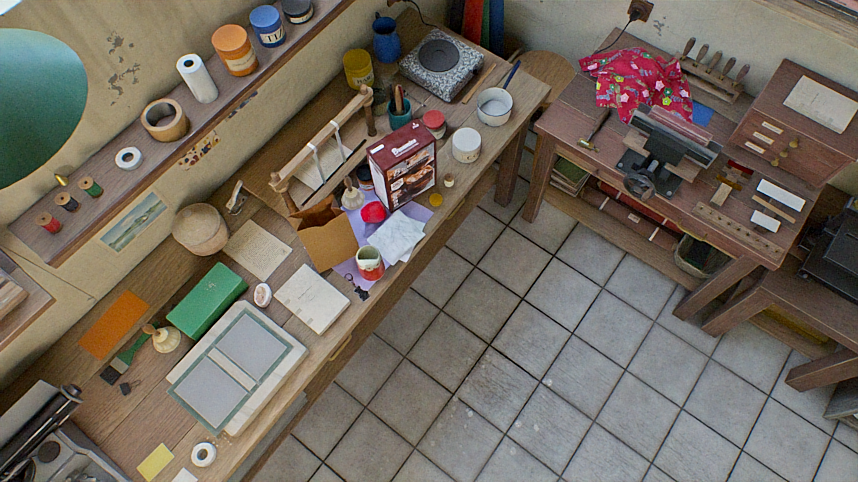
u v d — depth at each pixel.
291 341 1.739
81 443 1.582
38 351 1.760
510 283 2.825
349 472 2.466
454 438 2.521
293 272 1.883
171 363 1.760
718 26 2.124
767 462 2.475
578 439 2.517
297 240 1.932
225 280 1.803
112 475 1.585
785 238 1.992
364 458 2.489
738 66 2.197
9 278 1.279
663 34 2.298
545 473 2.460
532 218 2.905
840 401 2.495
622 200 2.774
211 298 1.778
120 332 1.801
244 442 1.662
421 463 2.479
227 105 1.569
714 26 2.134
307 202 1.993
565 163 2.760
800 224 2.014
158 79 1.556
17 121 0.707
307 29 1.676
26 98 0.716
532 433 2.528
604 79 2.180
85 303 1.808
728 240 2.006
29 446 1.557
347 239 1.784
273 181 1.722
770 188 2.051
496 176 2.845
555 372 2.640
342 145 2.039
